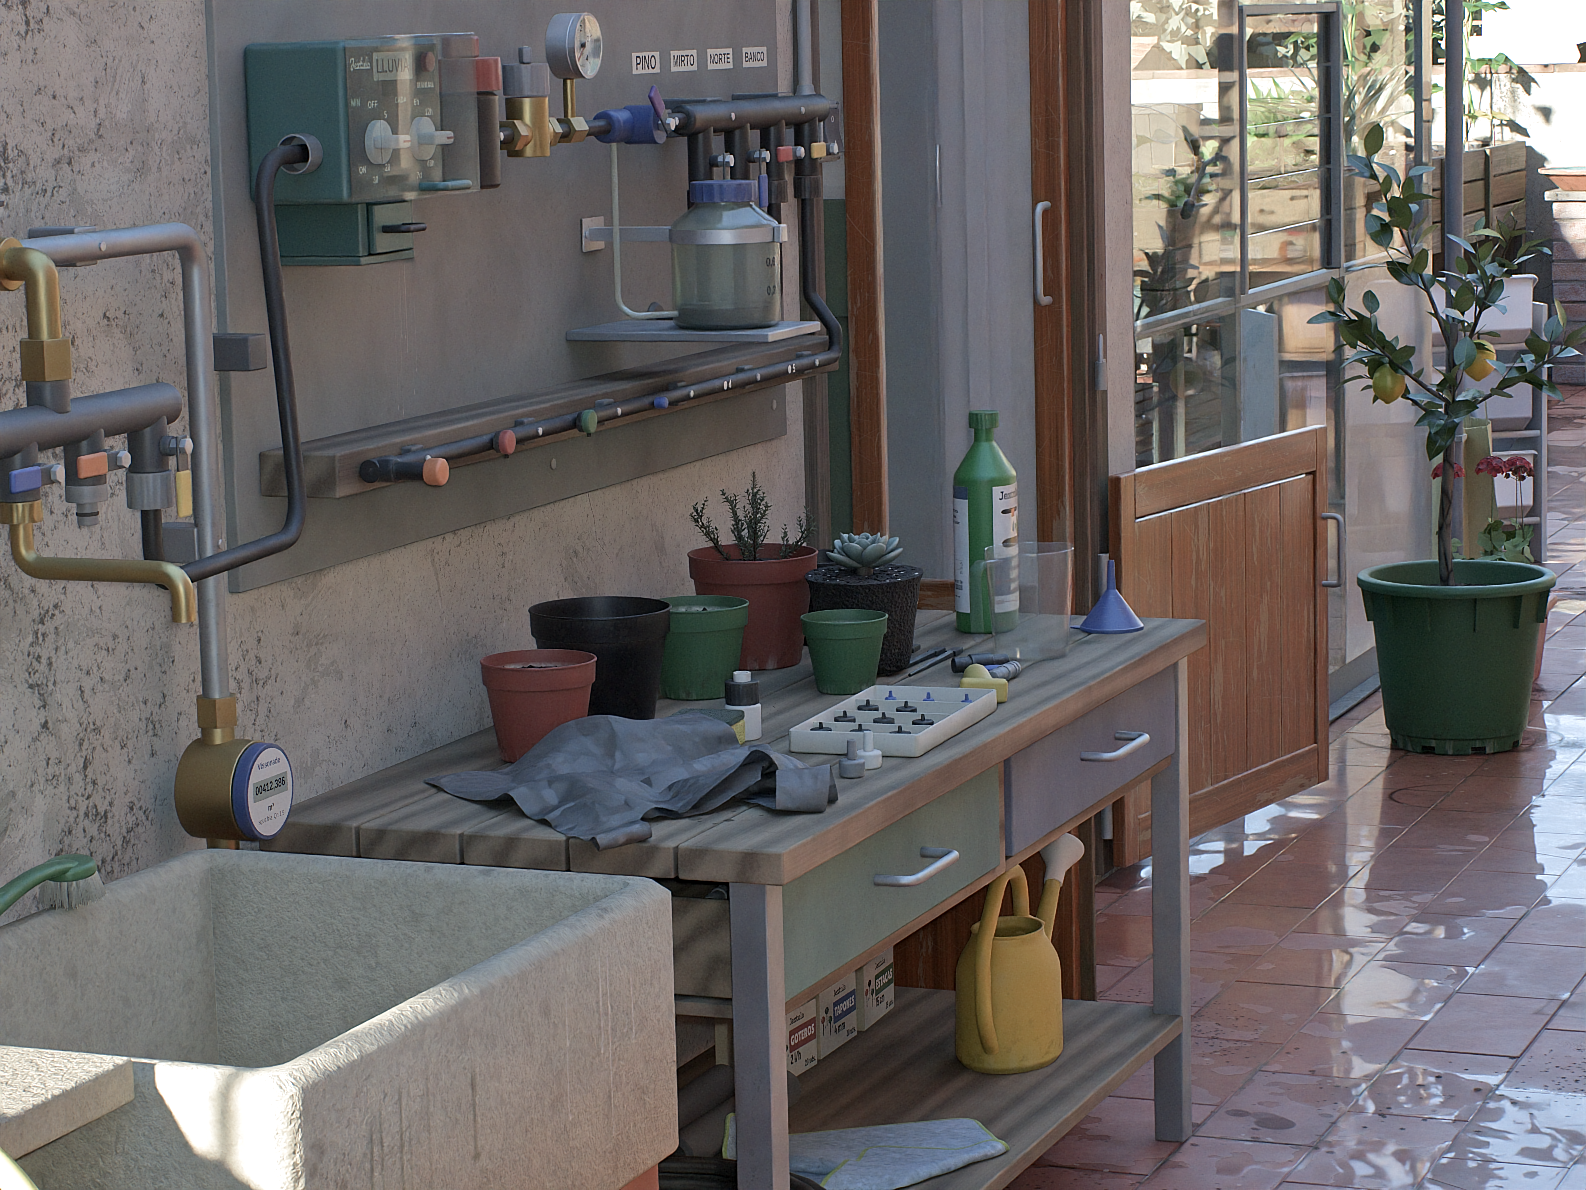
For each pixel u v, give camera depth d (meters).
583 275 4.002
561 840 3.295
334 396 3.522
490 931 3.075
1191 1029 4.913
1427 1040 4.831
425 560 3.721
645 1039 2.995
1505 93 13.130
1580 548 9.072
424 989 3.106
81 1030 2.996
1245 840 6.010
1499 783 6.394
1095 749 4.076
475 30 3.757
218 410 3.355
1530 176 13.137
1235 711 5.978
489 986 2.746
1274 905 5.574
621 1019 2.952
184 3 3.276
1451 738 6.624
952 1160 3.827
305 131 3.333
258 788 3.249
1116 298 5.734
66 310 3.128
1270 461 6.021
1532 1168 4.293
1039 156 4.486
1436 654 6.593
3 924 3.073
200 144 3.309
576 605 3.840
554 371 3.945
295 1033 3.158
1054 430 4.528
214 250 3.338
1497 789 6.346
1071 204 4.504
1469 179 12.289
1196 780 5.876
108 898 3.037
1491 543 7.182
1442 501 6.670
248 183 3.367
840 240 5.608
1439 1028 4.886
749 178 4.208
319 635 3.532
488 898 3.072
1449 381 6.411
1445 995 5.048
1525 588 6.561
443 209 3.708
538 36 3.886
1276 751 6.113
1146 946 5.351
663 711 3.880
